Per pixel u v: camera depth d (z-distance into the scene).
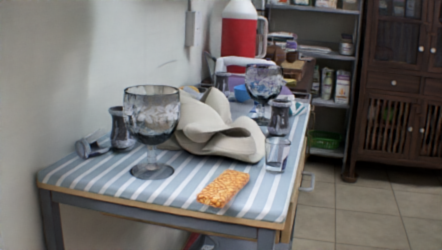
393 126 2.701
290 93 1.432
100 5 0.877
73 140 0.840
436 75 2.543
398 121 2.684
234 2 1.596
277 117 0.940
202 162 0.788
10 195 0.656
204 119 0.800
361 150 2.789
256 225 0.623
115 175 0.706
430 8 2.445
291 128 1.042
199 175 0.727
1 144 0.625
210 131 0.764
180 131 0.839
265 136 0.967
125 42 1.019
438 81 2.548
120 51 0.999
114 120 0.804
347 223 2.278
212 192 0.629
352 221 2.302
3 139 0.629
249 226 0.634
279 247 1.519
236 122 0.935
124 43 1.014
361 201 2.559
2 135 0.625
